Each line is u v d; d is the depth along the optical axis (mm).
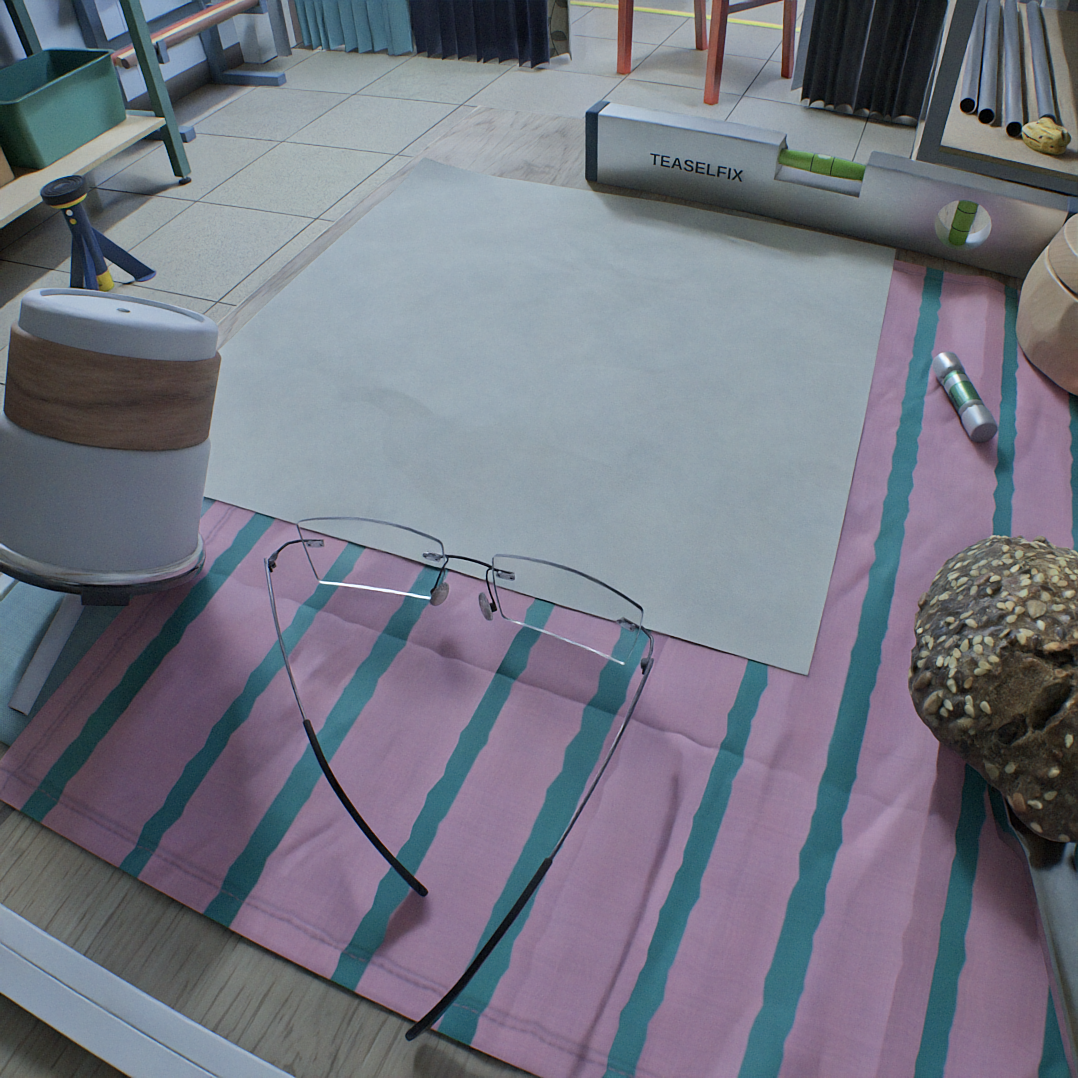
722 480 353
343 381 403
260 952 236
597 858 252
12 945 226
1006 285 459
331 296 455
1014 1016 216
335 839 257
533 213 510
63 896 246
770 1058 213
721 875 248
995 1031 214
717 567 324
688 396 391
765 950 233
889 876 244
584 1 3613
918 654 261
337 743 279
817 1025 218
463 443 371
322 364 413
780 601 313
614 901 244
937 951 229
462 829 259
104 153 2136
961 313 435
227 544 338
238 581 326
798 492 349
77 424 256
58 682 297
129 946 236
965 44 1255
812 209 491
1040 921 224
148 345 258
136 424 264
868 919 237
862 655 297
